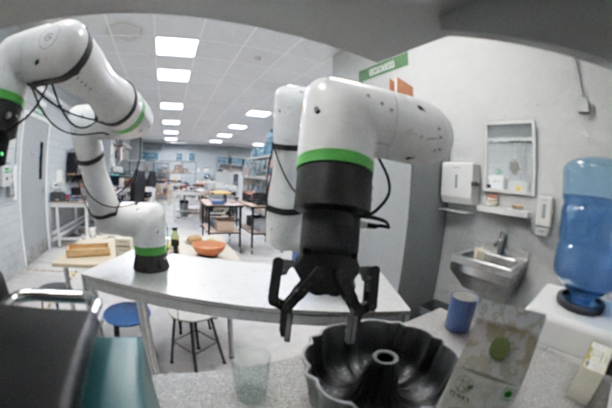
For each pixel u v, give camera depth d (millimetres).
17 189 2242
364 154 323
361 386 364
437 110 348
